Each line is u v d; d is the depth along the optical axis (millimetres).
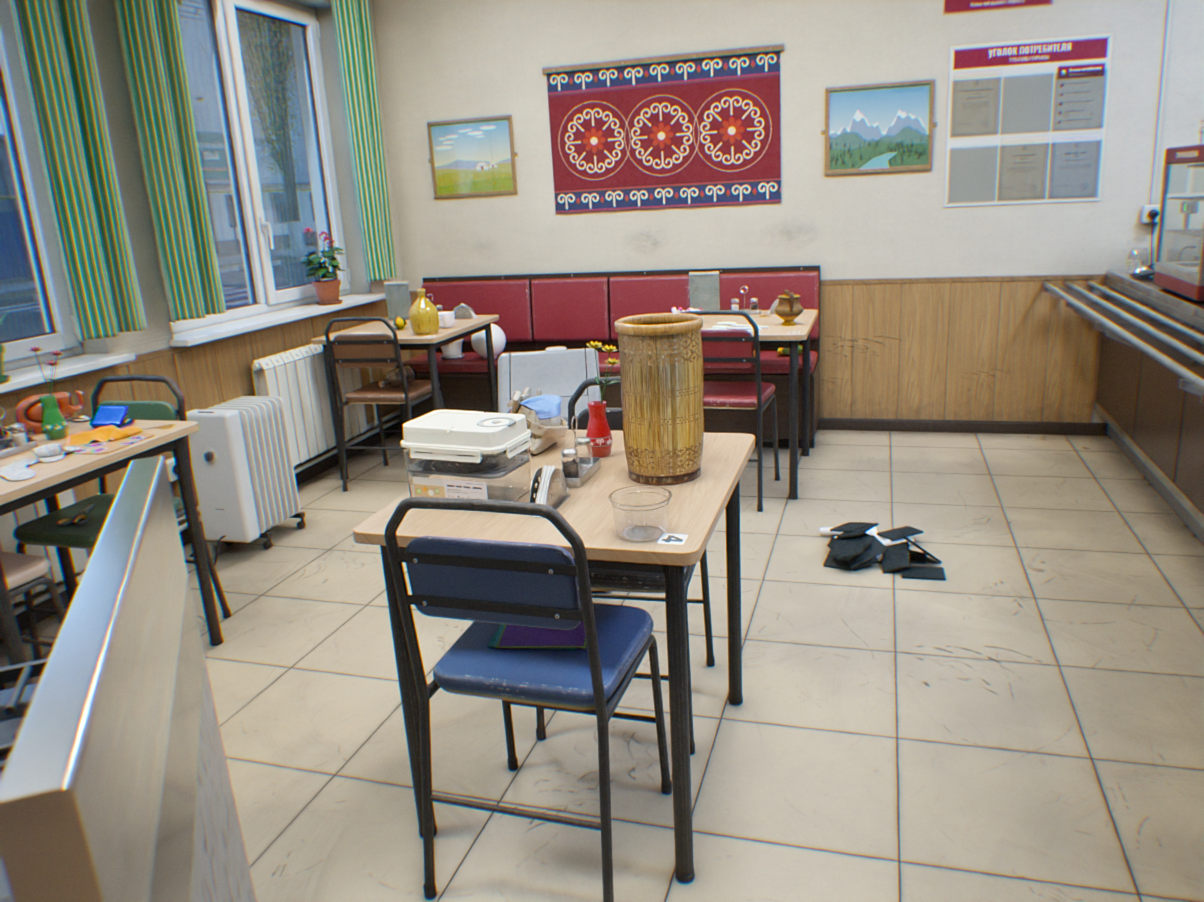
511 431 1837
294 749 2347
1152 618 2760
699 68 4757
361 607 3171
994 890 1743
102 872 473
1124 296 4128
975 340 4740
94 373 3395
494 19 5001
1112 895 1708
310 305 4802
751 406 3850
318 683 2673
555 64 4974
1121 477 4039
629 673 1783
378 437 5376
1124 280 4123
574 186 5129
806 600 3029
